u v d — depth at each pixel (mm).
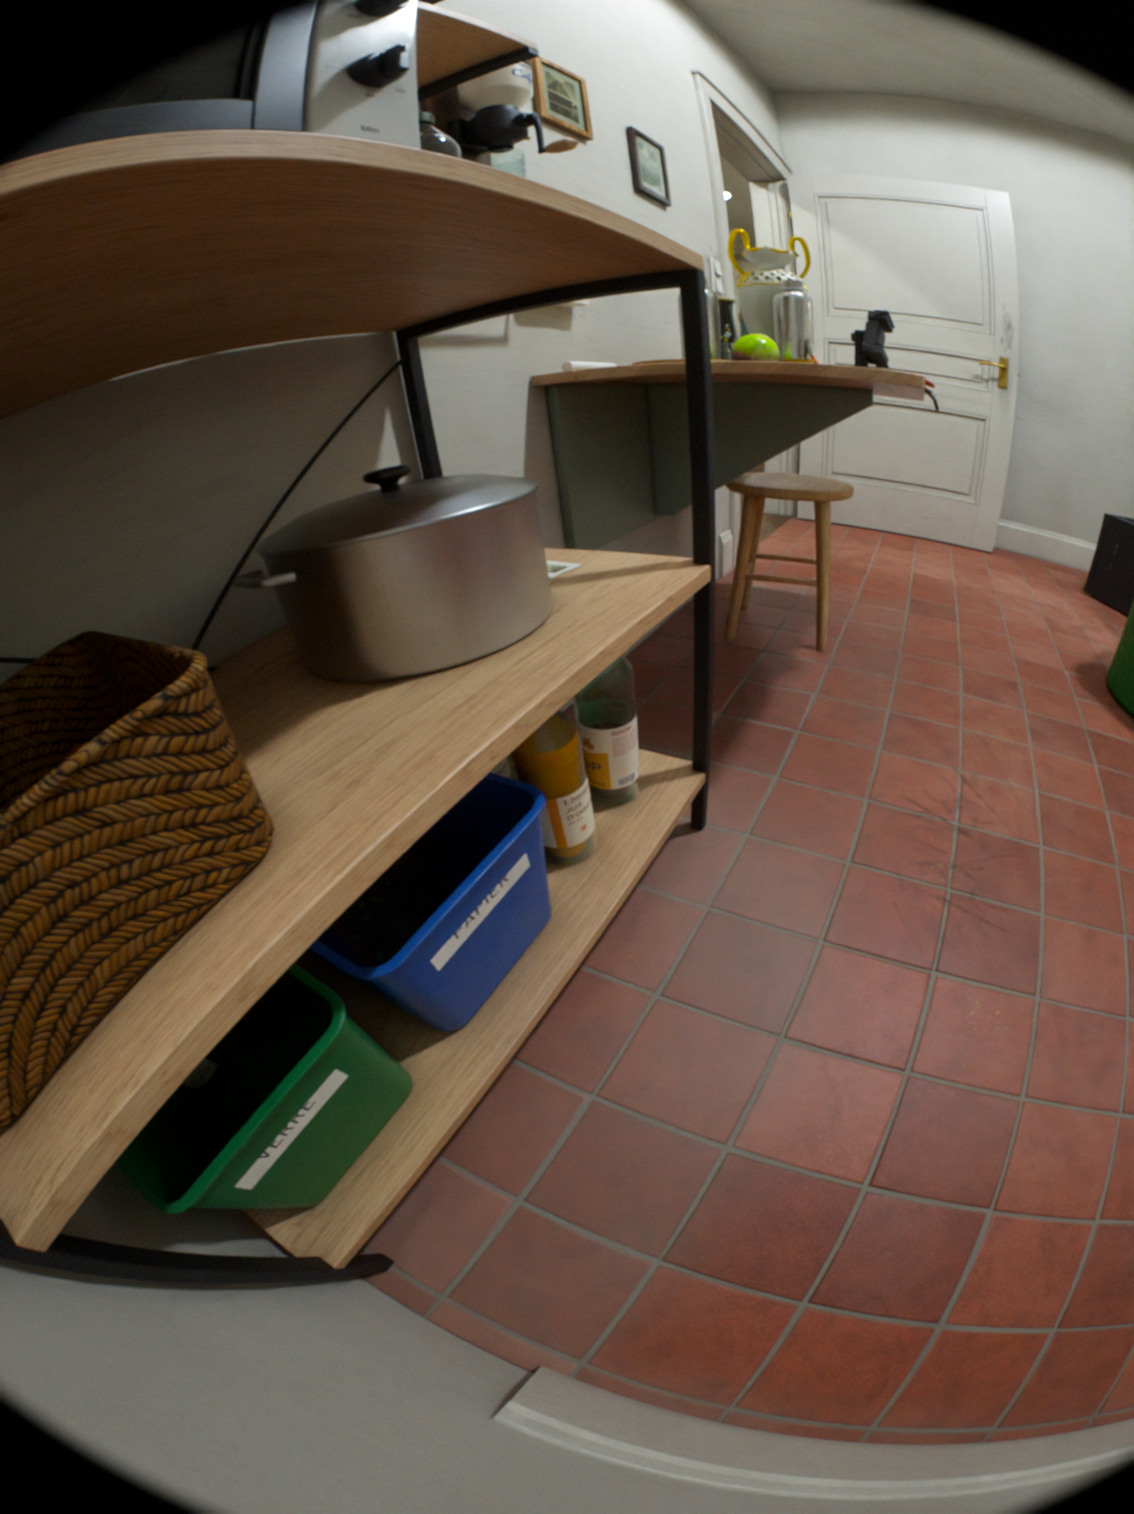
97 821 166
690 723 1130
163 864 202
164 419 328
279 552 329
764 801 938
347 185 102
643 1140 517
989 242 1000
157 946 207
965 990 615
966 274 1195
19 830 132
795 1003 642
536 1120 543
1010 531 2130
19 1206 84
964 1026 574
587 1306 354
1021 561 2068
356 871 262
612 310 808
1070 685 1187
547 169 459
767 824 892
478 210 166
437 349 557
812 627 1466
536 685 381
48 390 189
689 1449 150
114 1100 147
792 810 913
